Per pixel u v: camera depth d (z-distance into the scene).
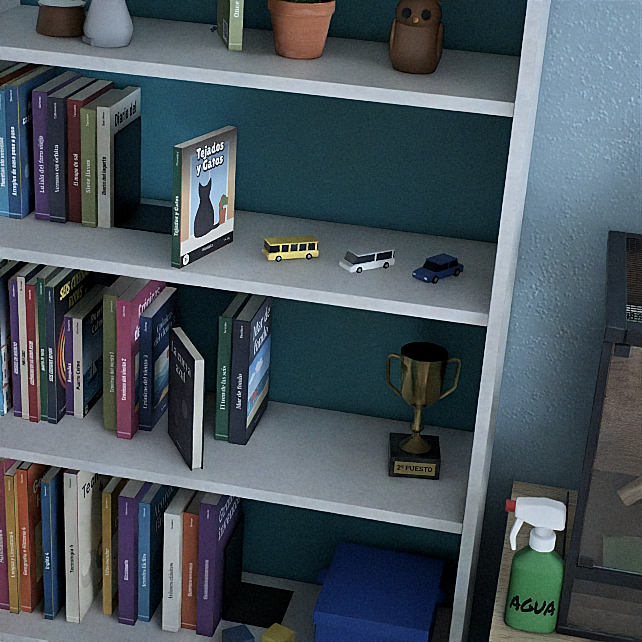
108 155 1.859
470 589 1.976
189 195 1.749
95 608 2.151
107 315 1.931
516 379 2.048
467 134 1.892
